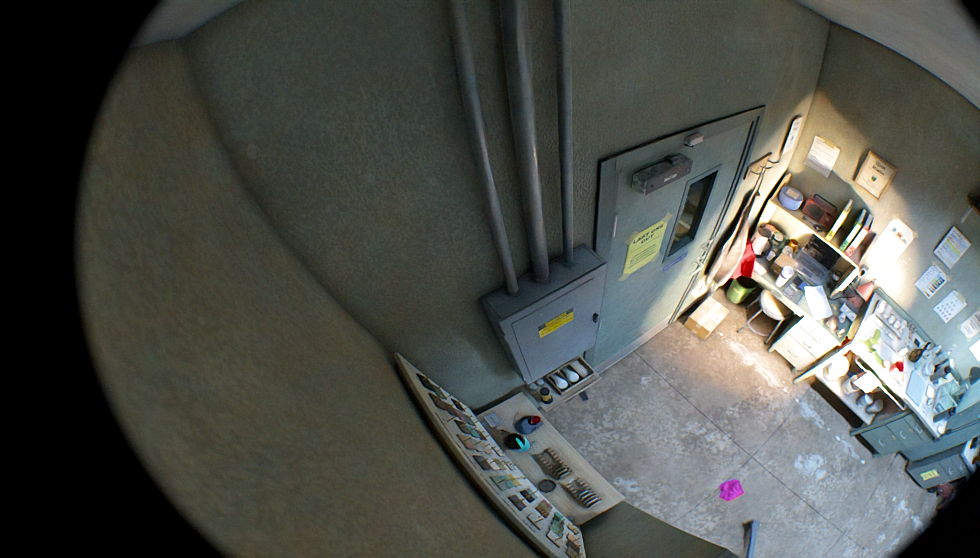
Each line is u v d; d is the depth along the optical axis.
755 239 2.229
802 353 2.079
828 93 1.498
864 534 0.789
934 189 1.080
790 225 2.357
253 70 0.260
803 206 2.090
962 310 1.000
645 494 1.728
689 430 2.072
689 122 0.971
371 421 0.393
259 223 0.376
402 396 0.653
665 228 1.379
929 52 0.304
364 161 0.491
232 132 0.293
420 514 0.270
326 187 0.471
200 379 0.114
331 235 0.533
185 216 0.170
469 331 1.020
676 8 0.611
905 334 1.469
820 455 1.652
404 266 0.697
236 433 0.117
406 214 0.617
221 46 0.192
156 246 0.114
